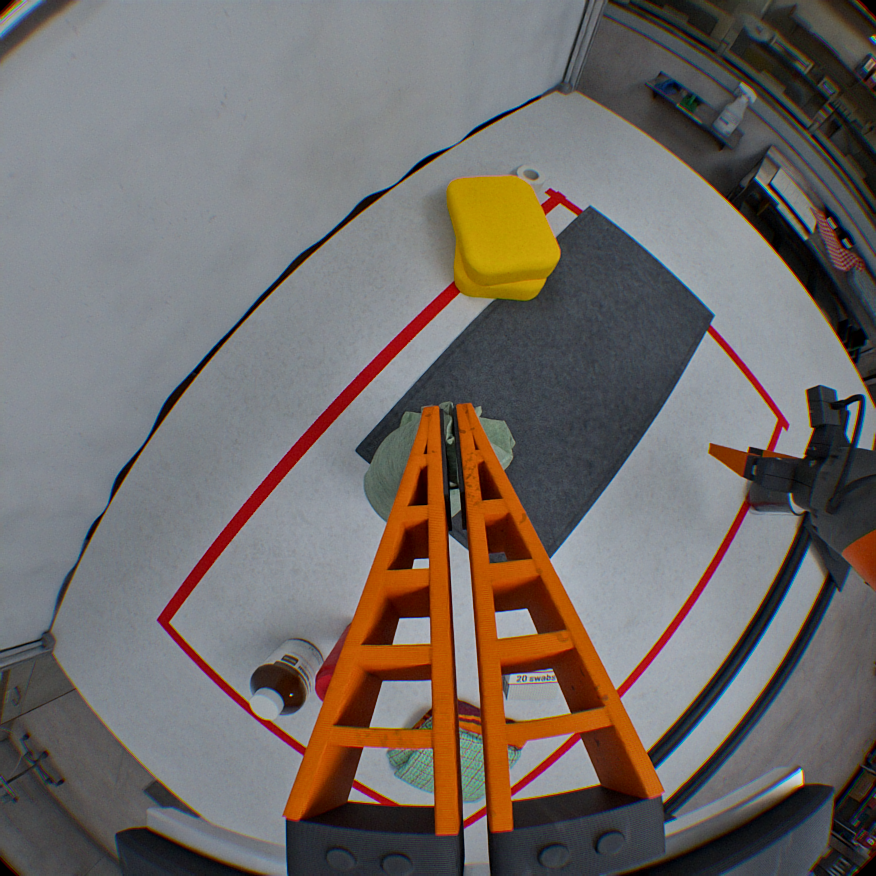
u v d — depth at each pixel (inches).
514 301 22.25
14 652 13.27
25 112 3.04
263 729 18.42
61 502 15.42
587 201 23.84
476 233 19.08
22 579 14.00
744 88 23.47
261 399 21.33
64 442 13.96
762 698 18.30
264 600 19.76
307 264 22.58
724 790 46.20
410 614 3.05
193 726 18.09
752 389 22.19
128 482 20.41
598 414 21.43
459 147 24.30
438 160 24.03
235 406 21.25
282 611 19.70
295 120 13.25
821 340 23.26
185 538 20.08
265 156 13.97
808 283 36.92
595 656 2.02
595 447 21.17
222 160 12.25
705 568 20.41
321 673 13.45
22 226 5.96
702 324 22.53
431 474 3.32
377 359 21.76
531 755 18.56
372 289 22.37
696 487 21.13
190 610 19.44
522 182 19.83
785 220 37.45
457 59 16.03
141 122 7.54
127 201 9.69
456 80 17.86
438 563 2.68
